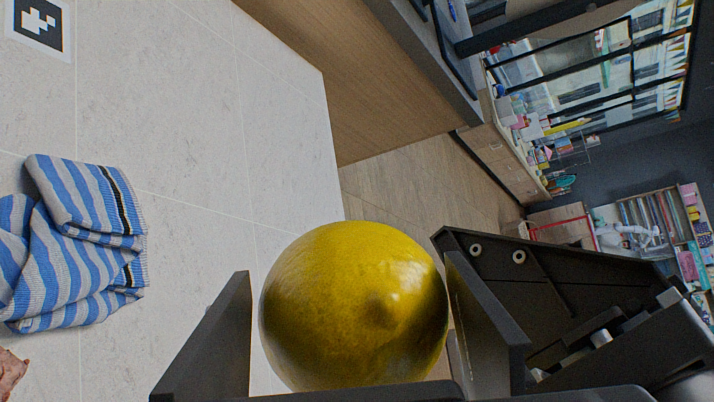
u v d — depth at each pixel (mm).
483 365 132
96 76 559
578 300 230
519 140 6222
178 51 691
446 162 4916
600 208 8074
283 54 950
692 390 201
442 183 4601
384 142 1550
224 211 688
